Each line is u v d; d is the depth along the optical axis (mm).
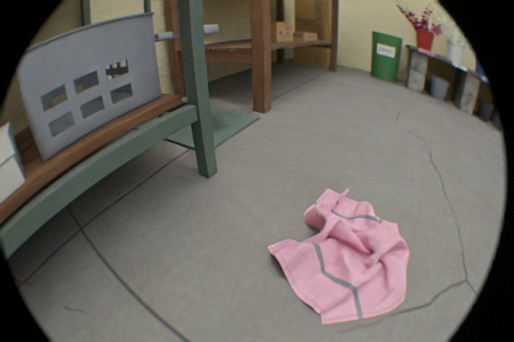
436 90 1367
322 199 502
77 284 316
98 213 476
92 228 437
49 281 303
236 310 311
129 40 336
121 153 344
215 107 988
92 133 342
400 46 1398
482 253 303
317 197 510
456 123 968
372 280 330
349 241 372
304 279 344
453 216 416
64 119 433
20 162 263
